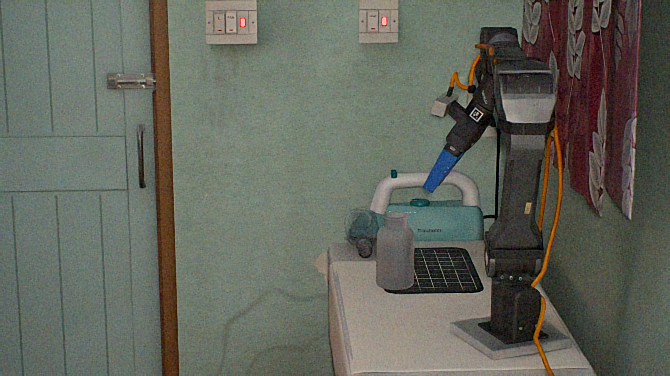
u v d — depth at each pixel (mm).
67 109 2983
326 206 2984
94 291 3090
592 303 2521
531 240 2182
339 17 2883
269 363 3069
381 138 2953
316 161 2958
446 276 2573
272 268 3013
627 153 1989
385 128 2948
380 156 2963
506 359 2182
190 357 3055
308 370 3078
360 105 2932
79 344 3119
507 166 2109
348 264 2649
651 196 2129
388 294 2483
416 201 2850
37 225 3044
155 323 3113
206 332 3042
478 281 2545
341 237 3004
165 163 2953
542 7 2370
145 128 2999
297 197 2976
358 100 2929
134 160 3015
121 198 3039
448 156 2383
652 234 2127
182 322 3033
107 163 3014
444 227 2822
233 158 2946
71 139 2996
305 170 2962
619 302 2330
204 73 2897
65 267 3072
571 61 2164
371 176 2973
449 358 2186
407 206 2842
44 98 2974
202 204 2968
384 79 2921
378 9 2842
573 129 2164
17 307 3089
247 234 2991
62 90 2972
